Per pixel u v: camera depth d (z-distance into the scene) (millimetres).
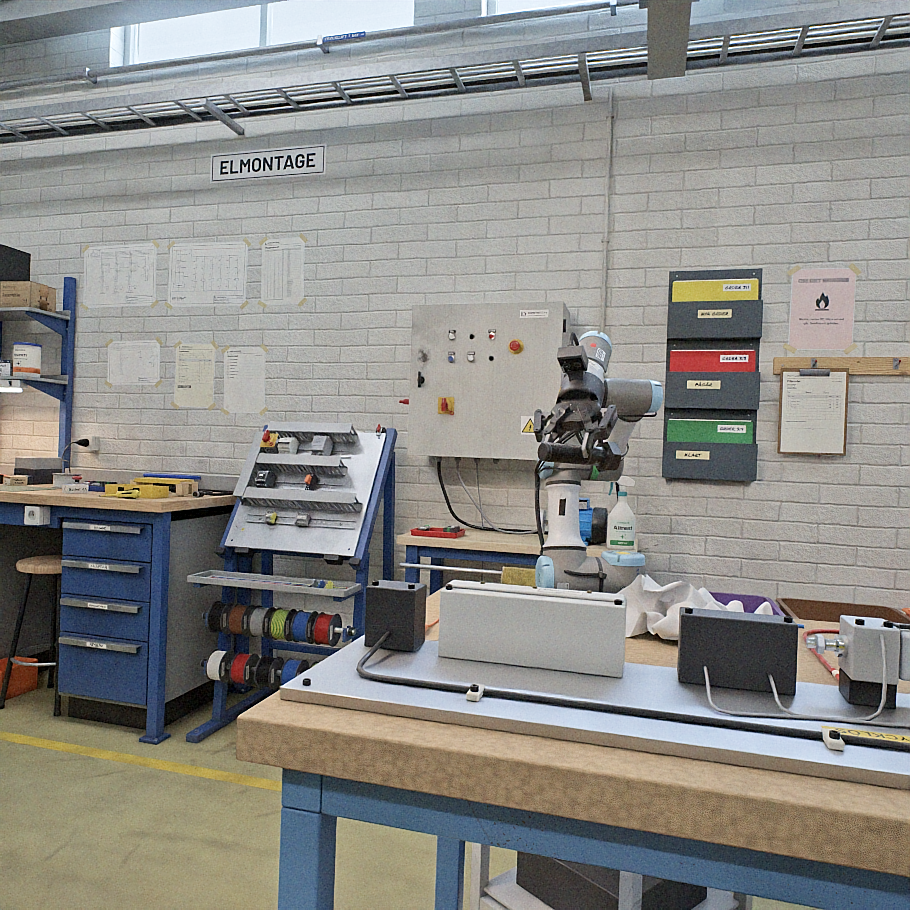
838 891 517
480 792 560
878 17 2309
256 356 3265
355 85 2913
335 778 627
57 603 2879
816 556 2622
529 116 2924
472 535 2708
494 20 2905
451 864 1146
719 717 625
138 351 3441
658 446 2778
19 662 2841
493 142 2965
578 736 589
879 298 2570
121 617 2685
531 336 2673
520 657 754
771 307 2669
